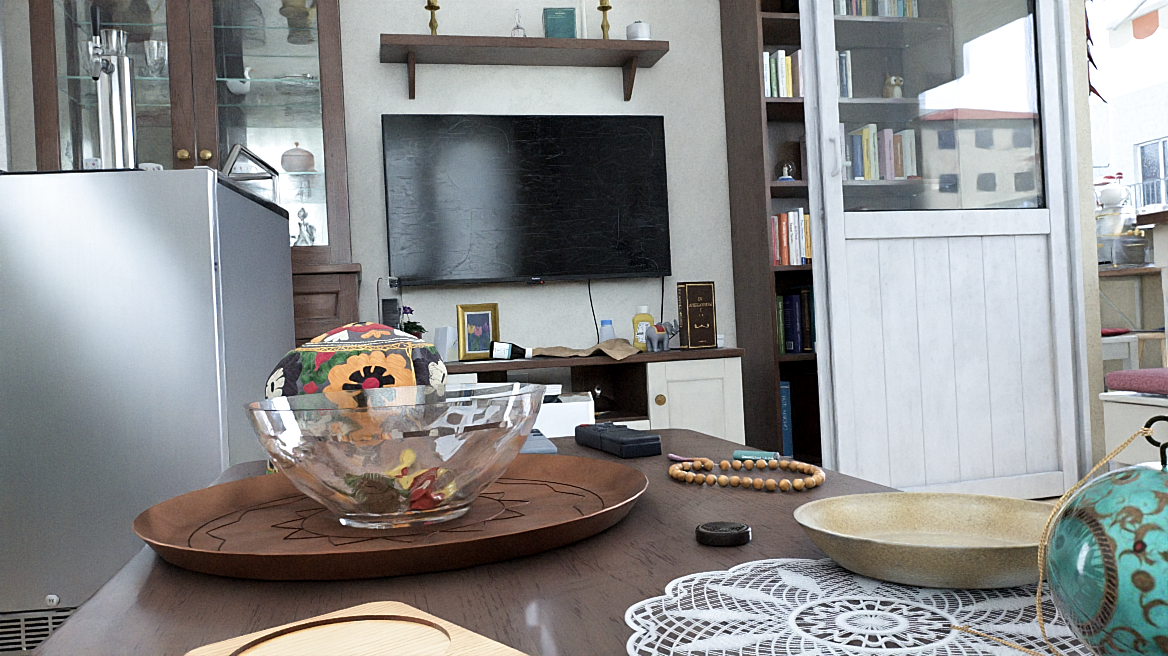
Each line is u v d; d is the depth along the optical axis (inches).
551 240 118.42
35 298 62.26
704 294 110.13
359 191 116.43
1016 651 13.52
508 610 16.95
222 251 66.03
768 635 14.72
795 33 123.72
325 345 34.45
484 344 109.34
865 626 14.92
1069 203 108.97
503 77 120.93
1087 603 11.66
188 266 63.19
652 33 125.83
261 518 26.16
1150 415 60.04
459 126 115.85
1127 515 11.49
